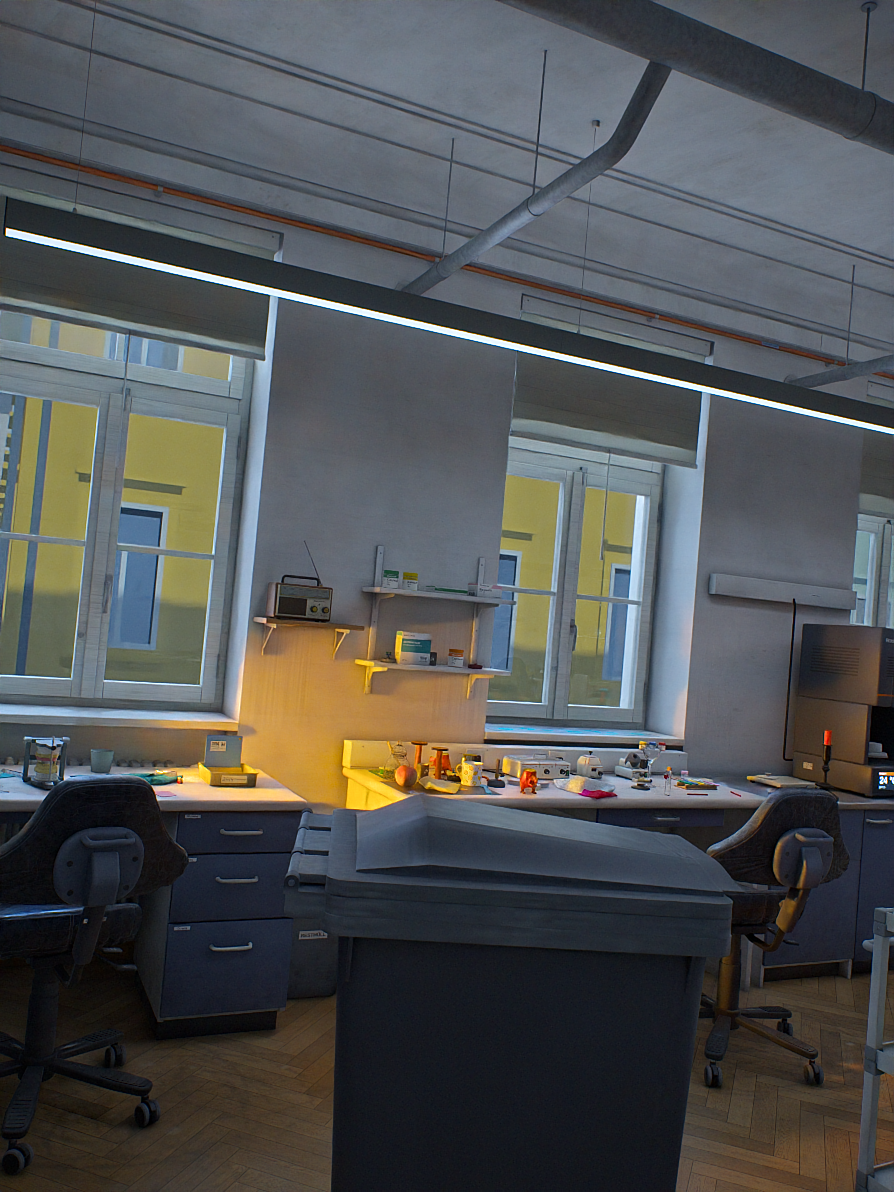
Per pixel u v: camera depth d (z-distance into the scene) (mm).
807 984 4344
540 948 1613
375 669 4083
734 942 3549
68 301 3686
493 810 1943
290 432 4008
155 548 4087
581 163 2927
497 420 4407
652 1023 1632
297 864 1657
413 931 1572
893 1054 2247
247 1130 2726
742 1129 2976
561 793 3847
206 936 3231
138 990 3609
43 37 3435
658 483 5170
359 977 1588
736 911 3392
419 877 1626
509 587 4787
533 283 4411
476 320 3448
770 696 5082
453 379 4314
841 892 4424
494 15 3107
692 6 2979
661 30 2529
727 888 1701
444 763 4002
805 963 4361
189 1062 3099
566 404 4599
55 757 3219
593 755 4493
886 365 4562
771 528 5079
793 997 4163
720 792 4244
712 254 4786
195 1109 2815
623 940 1603
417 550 4247
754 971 4286
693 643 4872
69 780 2464
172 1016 3187
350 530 4118
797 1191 2659
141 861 2552
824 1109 3155
